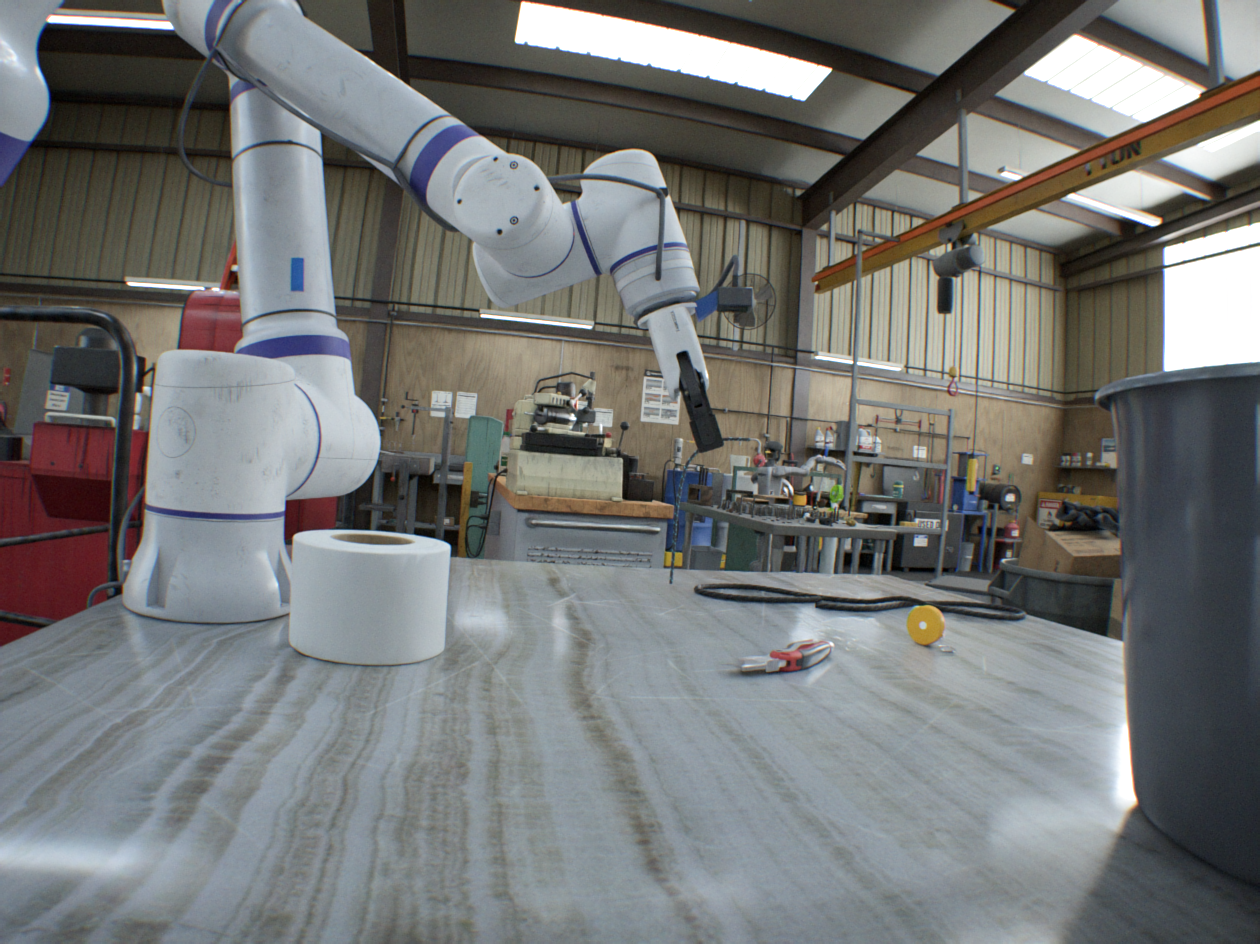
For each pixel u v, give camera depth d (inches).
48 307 40.58
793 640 32.95
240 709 18.15
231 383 26.84
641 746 19.01
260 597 27.47
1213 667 11.85
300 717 18.30
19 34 5.12
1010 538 330.43
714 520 249.00
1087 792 16.09
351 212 298.35
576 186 312.12
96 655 20.32
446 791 15.19
